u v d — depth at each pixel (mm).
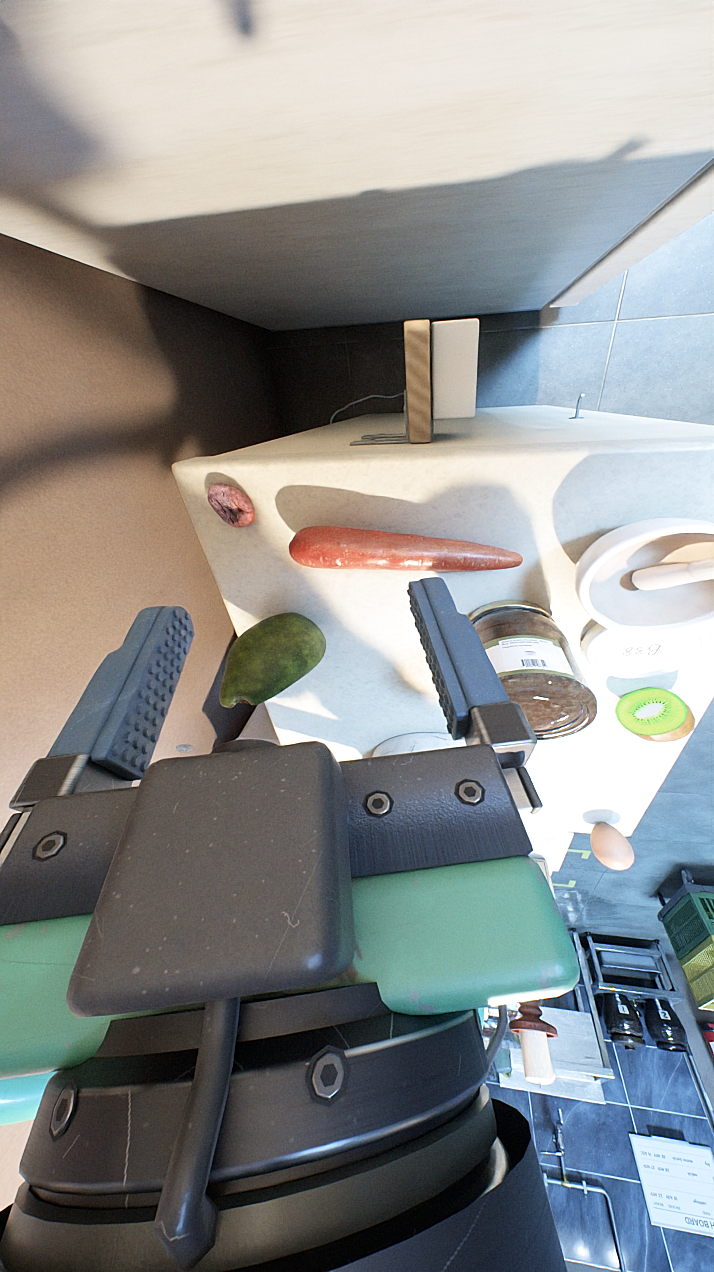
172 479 685
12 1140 433
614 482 265
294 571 338
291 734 480
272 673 289
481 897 54
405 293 687
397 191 342
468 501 284
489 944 51
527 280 649
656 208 425
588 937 3214
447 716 99
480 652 101
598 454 256
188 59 201
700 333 923
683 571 254
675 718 331
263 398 1030
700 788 1947
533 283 670
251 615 373
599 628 328
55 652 479
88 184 305
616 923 3080
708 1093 2693
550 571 310
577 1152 2508
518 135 276
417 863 59
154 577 643
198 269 507
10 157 268
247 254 466
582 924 3171
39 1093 217
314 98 231
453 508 289
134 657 107
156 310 646
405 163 301
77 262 507
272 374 1075
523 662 250
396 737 455
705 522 234
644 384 994
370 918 53
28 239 393
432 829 62
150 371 633
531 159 306
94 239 402
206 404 783
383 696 420
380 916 53
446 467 272
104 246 420
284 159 288
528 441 323
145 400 623
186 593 723
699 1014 3030
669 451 251
